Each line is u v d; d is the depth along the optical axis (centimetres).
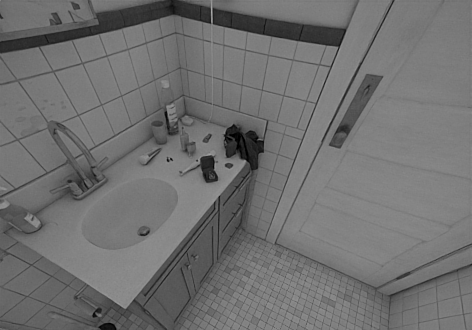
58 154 73.4
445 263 112.4
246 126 108.2
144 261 64.9
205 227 96.1
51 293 95.0
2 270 74.6
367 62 74.2
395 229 112.7
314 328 136.7
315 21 73.4
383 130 84.7
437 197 94.4
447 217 98.6
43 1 50.0
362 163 97.5
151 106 98.8
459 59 67.2
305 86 85.2
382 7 64.8
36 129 66.0
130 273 62.4
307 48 77.7
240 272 158.0
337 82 79.3
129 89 86.1
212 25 79.7
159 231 71.8
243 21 80.9
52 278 92.0
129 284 60.4
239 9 80.4
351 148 94.1
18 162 65.6
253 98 97.7
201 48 94.2
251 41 83.9
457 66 68.2
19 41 57.0
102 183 83.6
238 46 87.0
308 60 79.6
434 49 67.7
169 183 86.8
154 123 98.3
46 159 71.1
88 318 124.9
